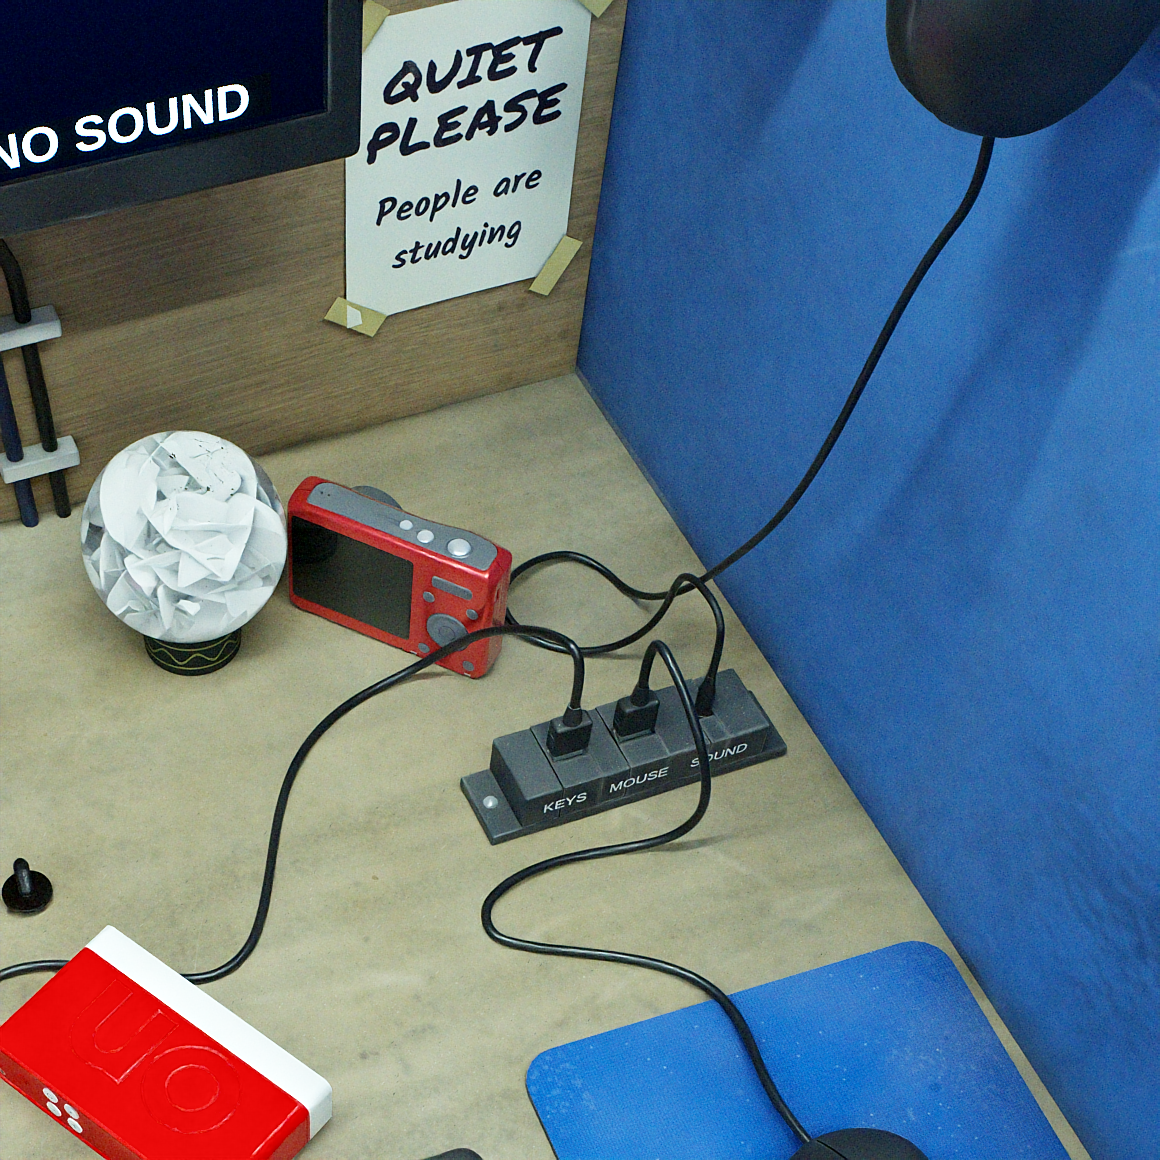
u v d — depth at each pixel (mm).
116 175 580
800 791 727
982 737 631
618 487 810
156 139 573
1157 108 464
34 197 576
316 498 722
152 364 756
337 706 747
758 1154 644
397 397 820
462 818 719
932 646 642
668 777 717
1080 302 515
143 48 547
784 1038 667
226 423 796
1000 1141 647
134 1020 642
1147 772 554
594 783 702
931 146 554
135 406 771
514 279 785
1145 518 519
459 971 685
